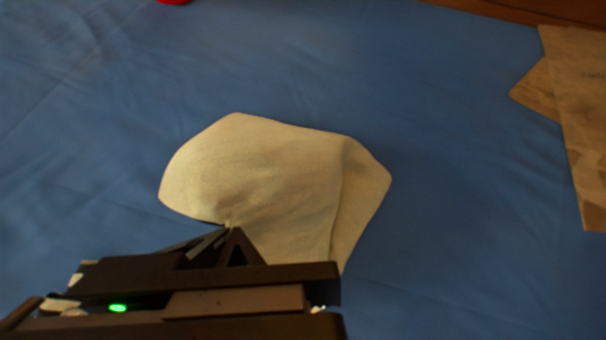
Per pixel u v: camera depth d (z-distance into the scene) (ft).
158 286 0.210
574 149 0.794
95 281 0.221
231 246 0.349
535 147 0.798
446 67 0.901
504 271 0.662
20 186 0.694
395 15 0.984
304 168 0.515
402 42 0.935
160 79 0.837
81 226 0.663
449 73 0.891
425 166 0.761
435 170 0.757
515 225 0.707
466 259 0.670
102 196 0.693
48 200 0.684
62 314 0.541
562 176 0.766
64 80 0.822
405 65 0.897
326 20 0.961
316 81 0.858
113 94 0.810
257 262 0.312
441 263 0.664
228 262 0.320
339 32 0.941
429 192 0.732
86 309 0.228
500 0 1.208
